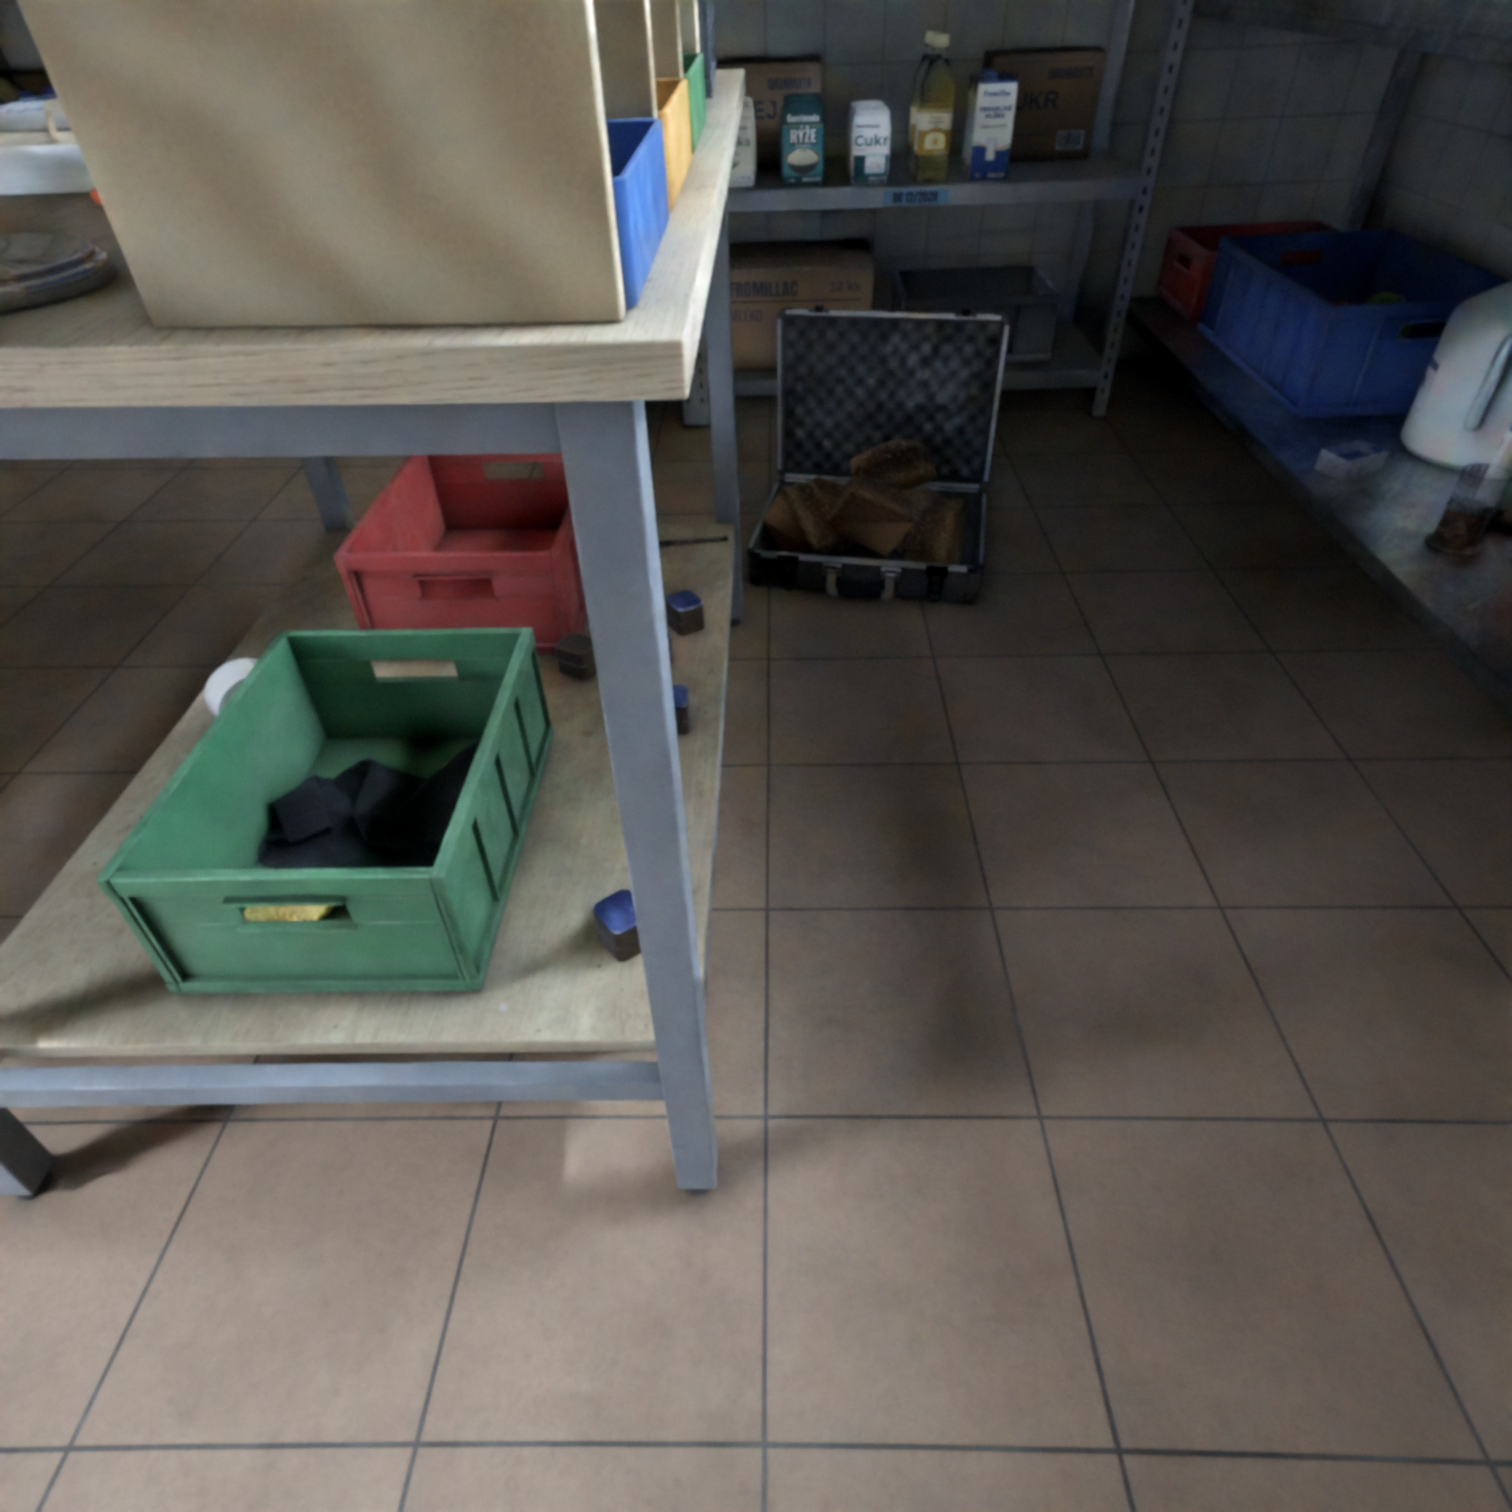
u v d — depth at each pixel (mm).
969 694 1665
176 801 932
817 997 1190
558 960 971
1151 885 1318
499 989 945
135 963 984
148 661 1809
